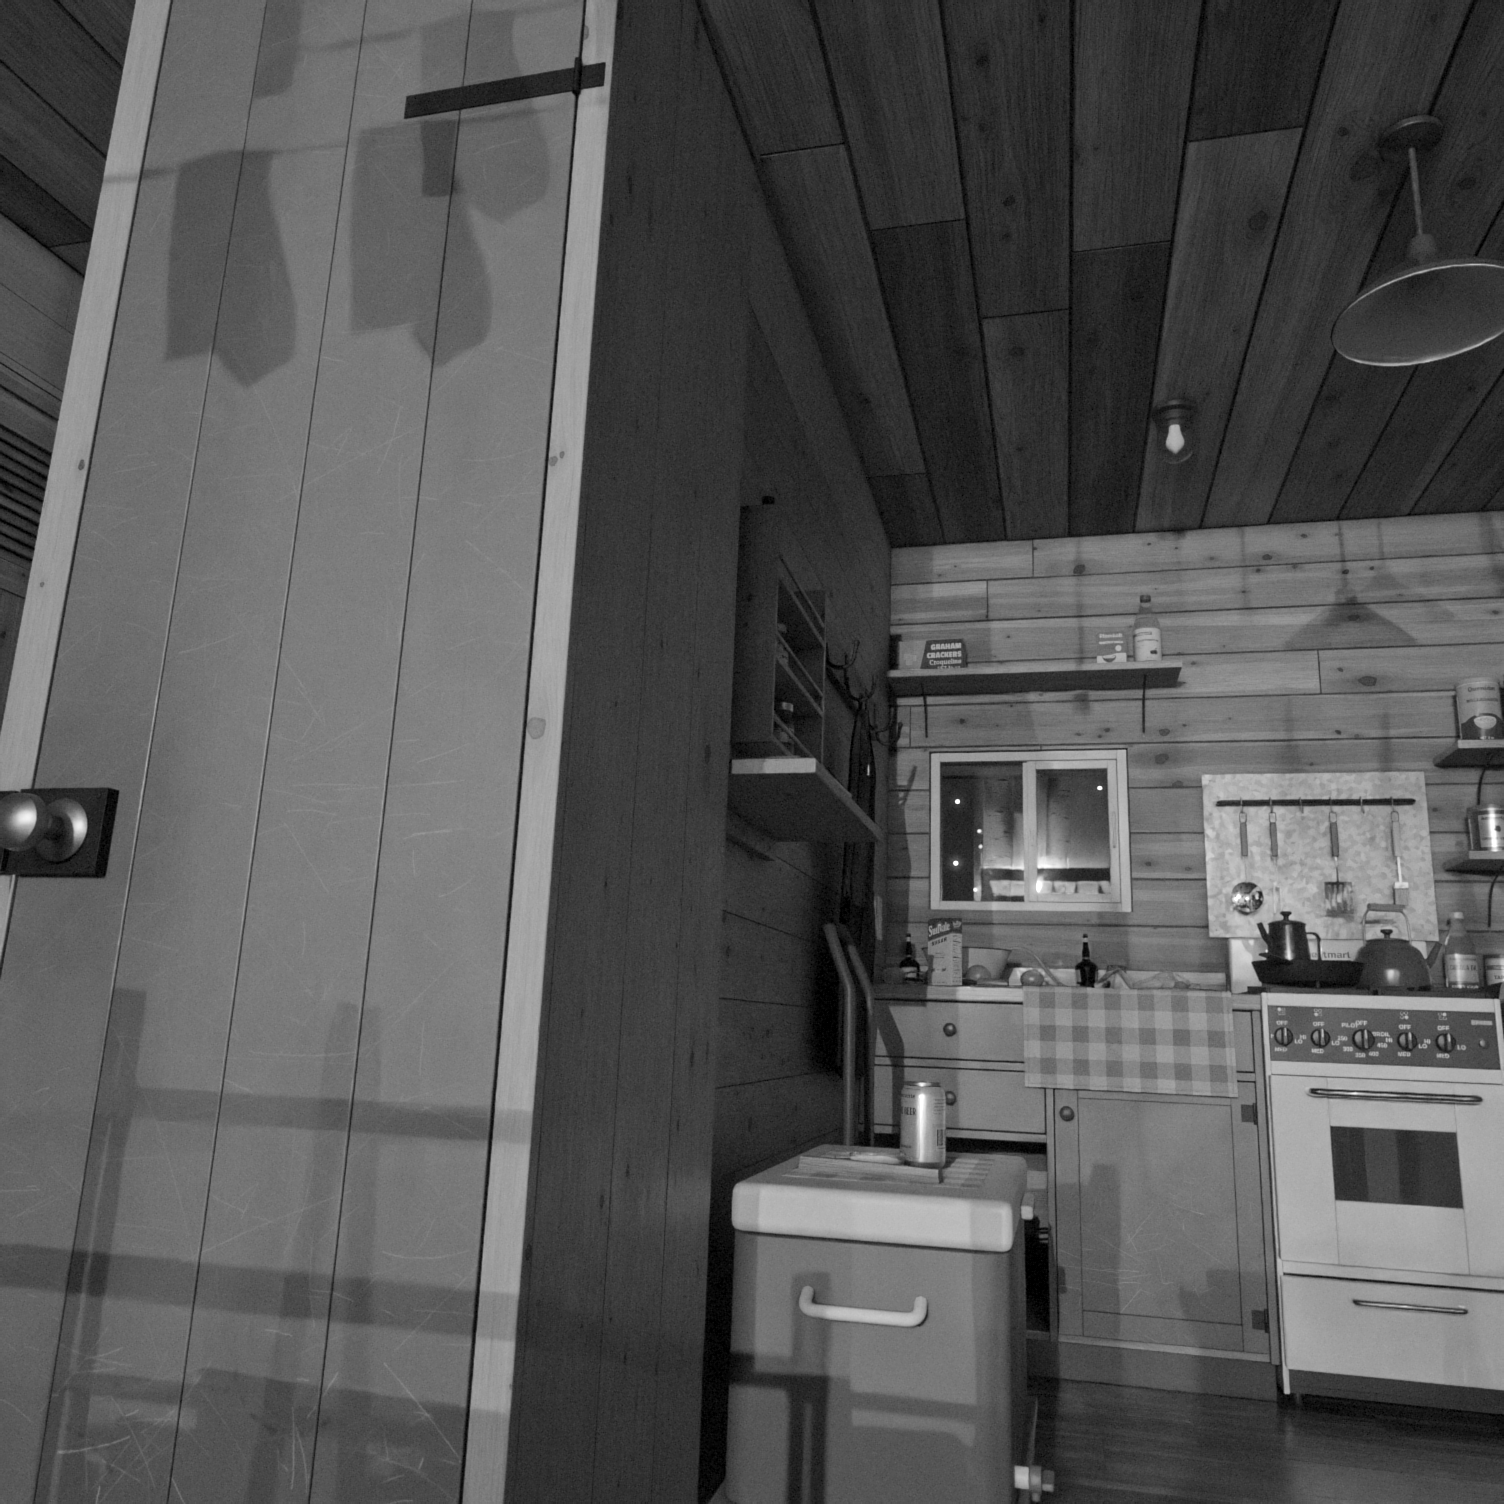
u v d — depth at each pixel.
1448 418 3.034
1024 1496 1.511
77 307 2.630
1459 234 2.346
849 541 3.172
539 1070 1.007
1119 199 2.282
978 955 3.289
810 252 2.472
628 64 1.273
